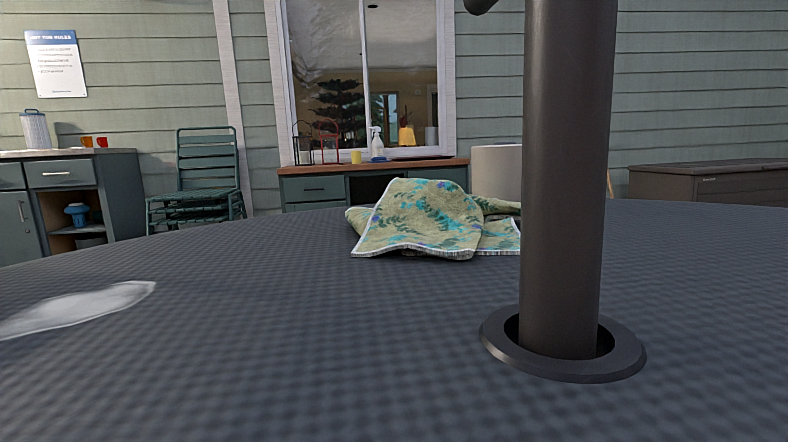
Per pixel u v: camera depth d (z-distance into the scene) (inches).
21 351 8.30
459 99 114.05
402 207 15.97
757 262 11.64
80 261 15.51
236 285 11.81
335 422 5.69
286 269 13.17
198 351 7.94
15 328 9.48
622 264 12.04
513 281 11.04
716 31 120.91
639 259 12.45
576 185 6.49
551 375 6.48
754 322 8.04
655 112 123.31
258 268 13.44
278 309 9.86
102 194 89.53
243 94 105.63
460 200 15.79
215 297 10.90
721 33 121.23
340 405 6.06
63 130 101.28
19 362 7.85
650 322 8.25
